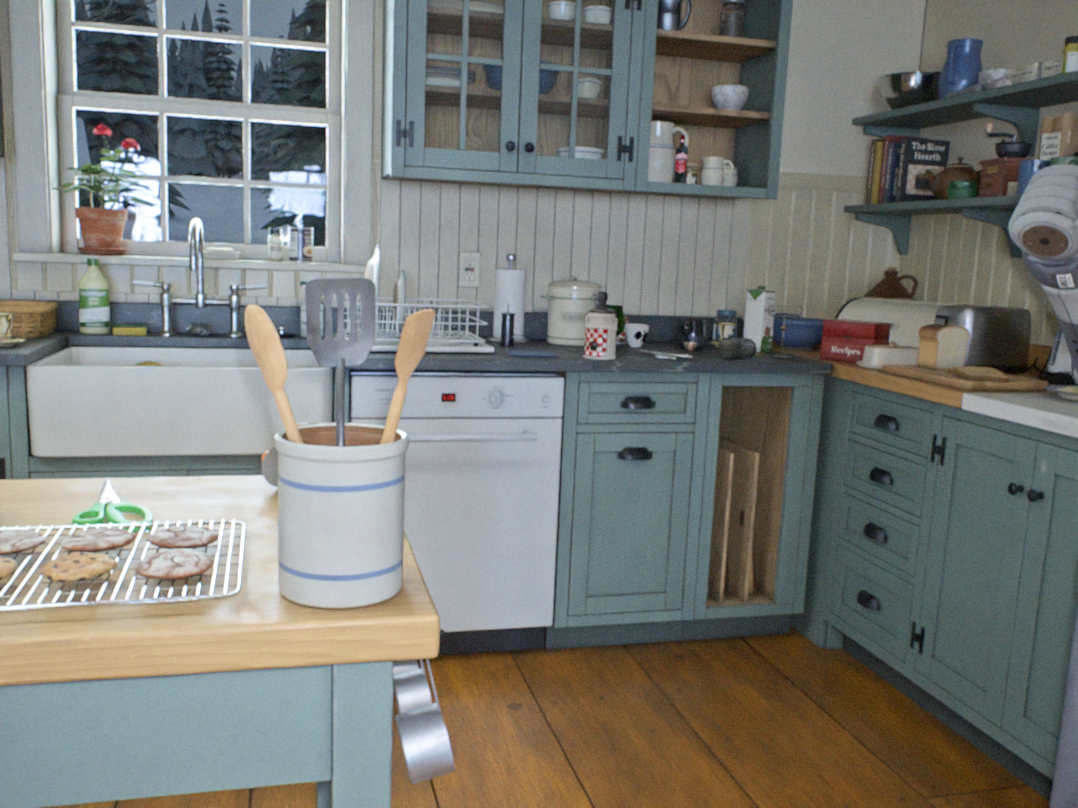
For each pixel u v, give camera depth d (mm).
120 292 2990
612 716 2559
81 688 915
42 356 2538
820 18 3401
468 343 2972
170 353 2892
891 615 2715
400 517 970
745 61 3305
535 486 2781
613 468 2850
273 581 1007
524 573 2818
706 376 2866
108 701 923
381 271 3164
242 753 964
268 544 1128
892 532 2710
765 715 2600
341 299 1065
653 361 2781
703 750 2404
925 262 3492
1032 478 2193
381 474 933
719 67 3324
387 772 990
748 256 3483
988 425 2330
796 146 3460
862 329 2935
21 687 901
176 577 945
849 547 2906
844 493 2931
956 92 3006
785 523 3016
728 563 3070
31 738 911
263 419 2550
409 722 1097
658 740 2443
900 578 2669
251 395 2531
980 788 2279
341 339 1059
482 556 2778
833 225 3545
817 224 3529
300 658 906
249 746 965
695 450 2898
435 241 3191
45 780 921
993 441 2313
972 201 2876
